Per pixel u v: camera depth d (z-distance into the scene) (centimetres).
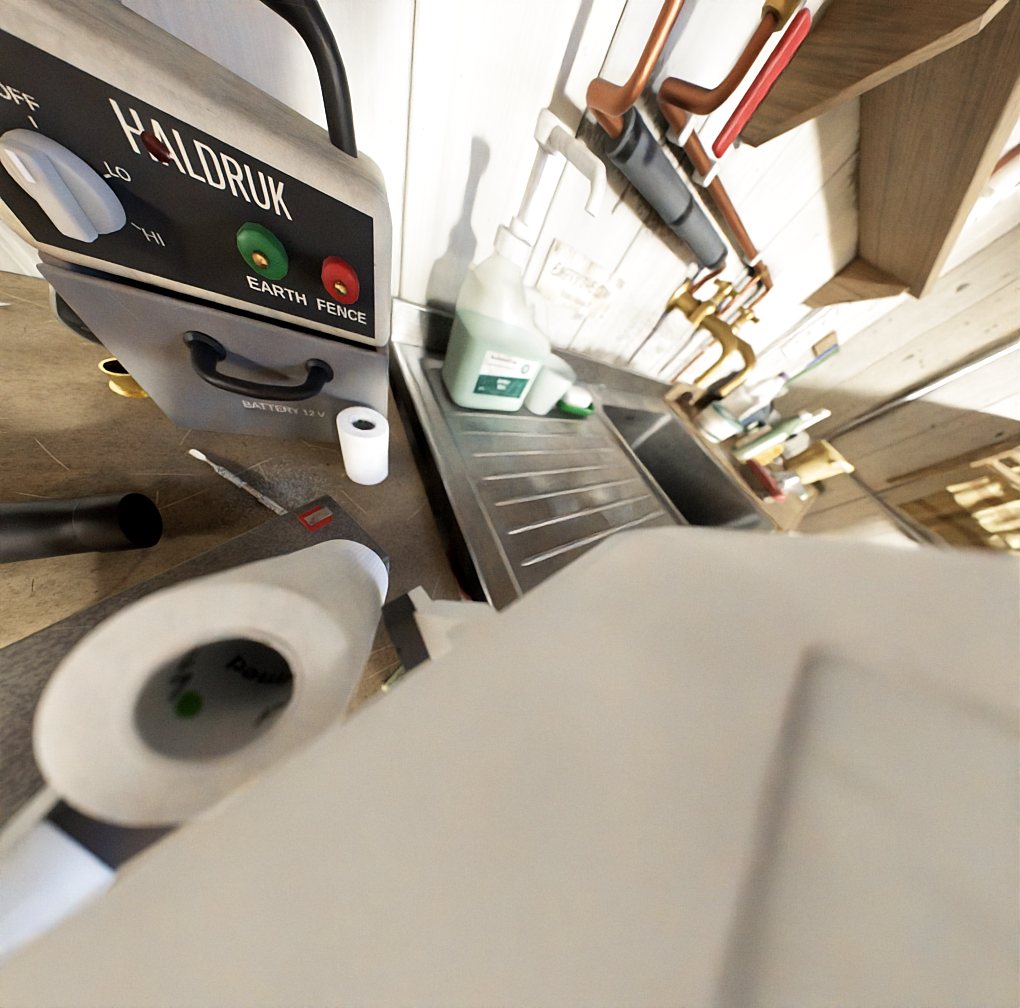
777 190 44.9
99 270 15.0
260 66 19.9
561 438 48.2
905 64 26.0
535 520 33.7
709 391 108.1
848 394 125.5
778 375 93.3
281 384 20.9
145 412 21.9
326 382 21.5
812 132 39.1
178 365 18.0
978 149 32.8
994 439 99.4
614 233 40.6
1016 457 86.1
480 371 34.4
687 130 30.8
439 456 31.2
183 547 18.4
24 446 17.6
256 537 13.1
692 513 89.2
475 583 26.5
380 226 14.7
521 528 31.5
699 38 27.1
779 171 42.2
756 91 21.8
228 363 18.7
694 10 25.5
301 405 23.0
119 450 19.8
